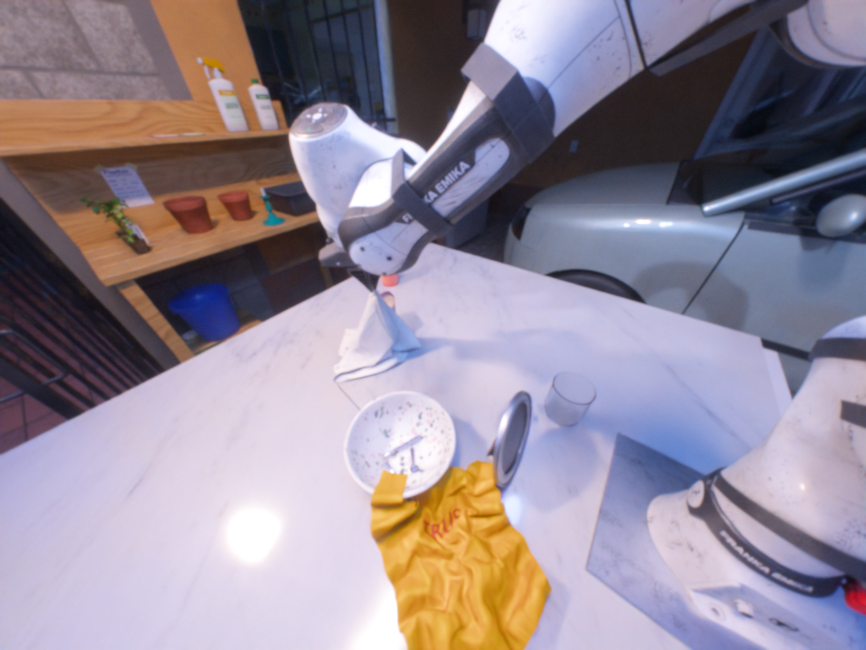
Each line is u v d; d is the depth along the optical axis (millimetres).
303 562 413
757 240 976
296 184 1537
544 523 448
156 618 370
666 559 398
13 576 405
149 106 1128
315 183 335
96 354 1833
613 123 2891
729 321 1123
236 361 747
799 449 279
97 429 592
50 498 487
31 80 923
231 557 419
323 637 354
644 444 549
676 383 668
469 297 982
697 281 1122
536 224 1497
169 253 1051
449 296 989
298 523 452
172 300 1365
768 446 298
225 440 568
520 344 784
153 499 483
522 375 694
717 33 173
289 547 428
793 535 266
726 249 1053
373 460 516
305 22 3348
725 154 1380
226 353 772
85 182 1073
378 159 321
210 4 1169
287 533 442
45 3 892
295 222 1328
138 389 676
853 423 226
